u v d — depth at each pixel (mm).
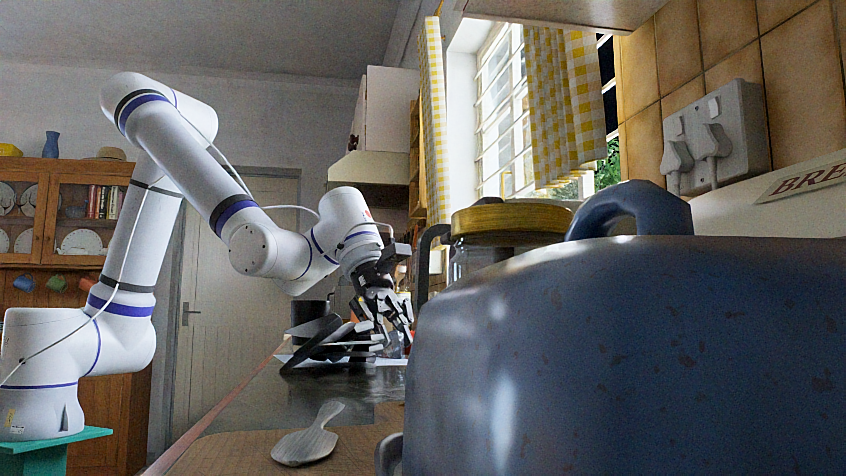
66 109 3824
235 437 249
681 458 51
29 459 1181
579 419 56
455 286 137
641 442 52
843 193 267
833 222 259
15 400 1176
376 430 268
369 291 1053
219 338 3985
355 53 3744
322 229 1143
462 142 2312
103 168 3530
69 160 3475
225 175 1137
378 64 3907
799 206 291
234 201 1080
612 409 55
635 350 56
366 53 3743
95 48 3664
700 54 767
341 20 3323
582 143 954
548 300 66
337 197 1156
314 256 1136
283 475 190
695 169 719
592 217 135
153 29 3423
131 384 3250
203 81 4025
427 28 2142
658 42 863
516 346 68
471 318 90
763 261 67
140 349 1426
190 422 3859
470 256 564
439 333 117
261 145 4043
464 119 2329
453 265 632
